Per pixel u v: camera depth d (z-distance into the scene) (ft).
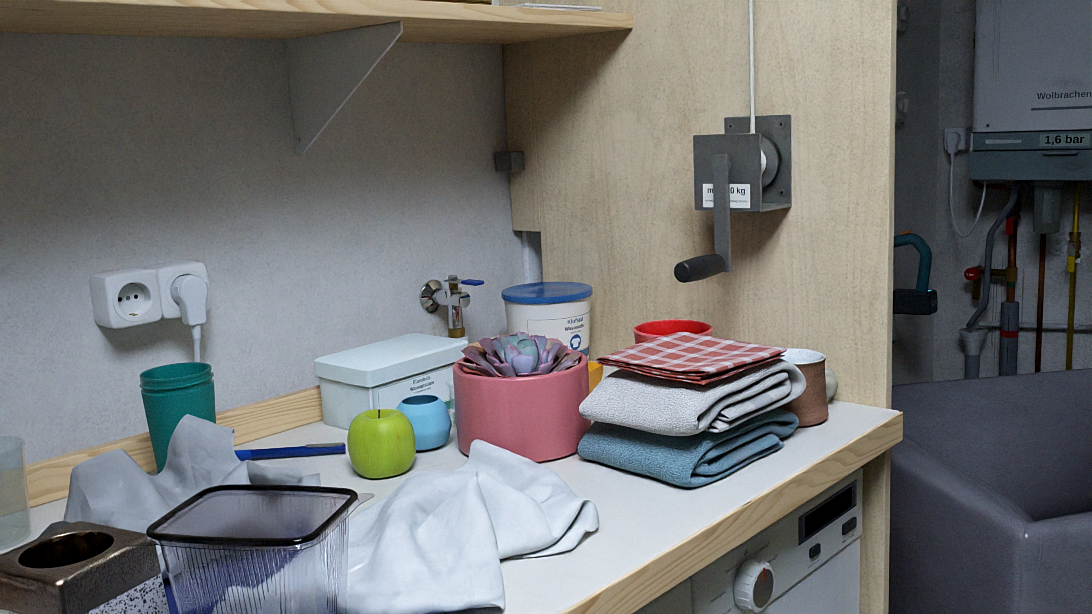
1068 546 4.271
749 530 3.240
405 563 2.656
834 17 3.994
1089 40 7.862
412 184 4.899
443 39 4.727
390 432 3.552
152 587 2.375
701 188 4.253
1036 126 8.231
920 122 9.328
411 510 2.979
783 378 3.644
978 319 9.704
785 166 4.240
